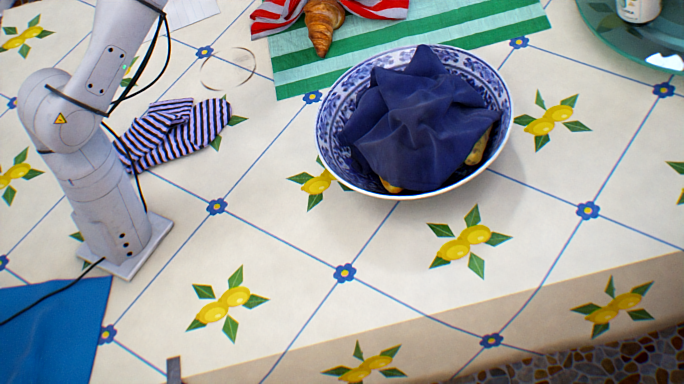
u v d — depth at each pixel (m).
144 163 1.812
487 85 1.675
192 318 1.586
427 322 1.512
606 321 1.554
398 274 1.563
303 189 1.717
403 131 1.583
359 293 1.554
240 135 1.832
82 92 1.479
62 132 1.479
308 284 1.585
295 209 1.691
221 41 2.017
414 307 1.518
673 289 1.532
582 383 2.189
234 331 1.554
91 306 1.639
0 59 2.121
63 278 1.692
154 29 2.083
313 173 1.736
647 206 1.555
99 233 1.624
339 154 1.657
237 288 1.607
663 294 1.535
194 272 1.645
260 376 1.534
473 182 1.653
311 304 1.559
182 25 2.073
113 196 1.603
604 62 1.773
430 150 1.574
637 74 1.739
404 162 1.558
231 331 1.555
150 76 1.990
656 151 1.621
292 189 1.722
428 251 1.581
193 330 1.571
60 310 1.642
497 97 1.650
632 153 1.628
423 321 1.510
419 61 1.675
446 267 1.554
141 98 1.952
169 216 1.736
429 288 1.535
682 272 1.515
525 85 1.773
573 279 1.499
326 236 1.640
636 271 1.504
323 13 1.940
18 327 1.641
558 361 2.235
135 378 1.533
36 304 1.660
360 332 1.508
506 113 1.611
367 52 1.909
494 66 1.819
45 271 1.710
